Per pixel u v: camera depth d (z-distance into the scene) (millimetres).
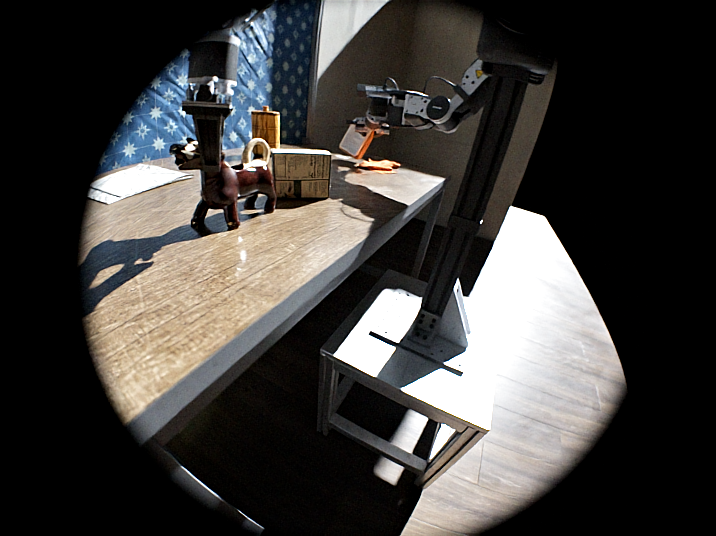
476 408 506
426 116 557
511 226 3161
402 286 851
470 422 479
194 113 212
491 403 520
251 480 680
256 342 224
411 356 606
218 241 314
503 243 2605
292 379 1006
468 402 517
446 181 955
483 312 791
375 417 921
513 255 2379
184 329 191
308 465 749
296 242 339
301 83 1052
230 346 194
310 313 1343
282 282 262
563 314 1653
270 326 236
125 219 332
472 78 490
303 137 1201
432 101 541
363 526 619
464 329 614
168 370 159
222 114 228
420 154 2521
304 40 954
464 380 565
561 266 2346
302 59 995
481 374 584
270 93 933
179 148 258
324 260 310
